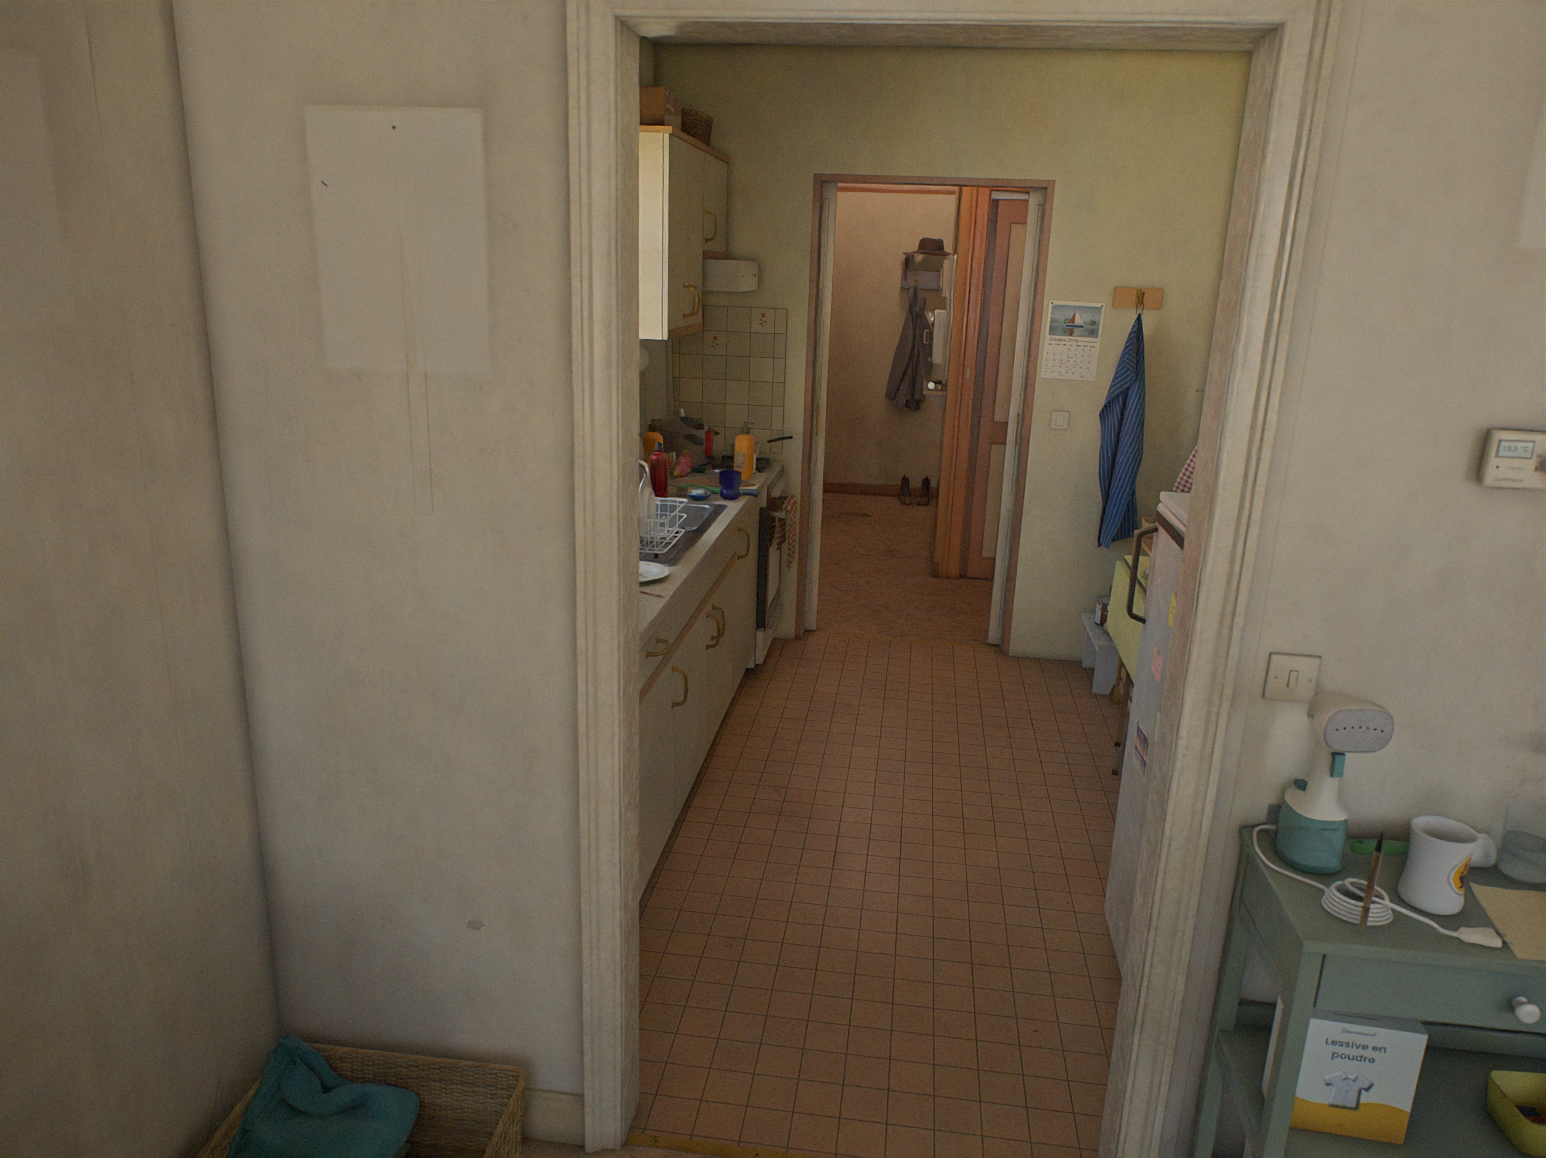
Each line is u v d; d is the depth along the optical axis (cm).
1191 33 161.8
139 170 170.4
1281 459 171.9
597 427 183.3
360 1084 214.3
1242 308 165.6
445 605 197.4
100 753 170.9
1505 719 178.3
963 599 606.0
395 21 171.5
